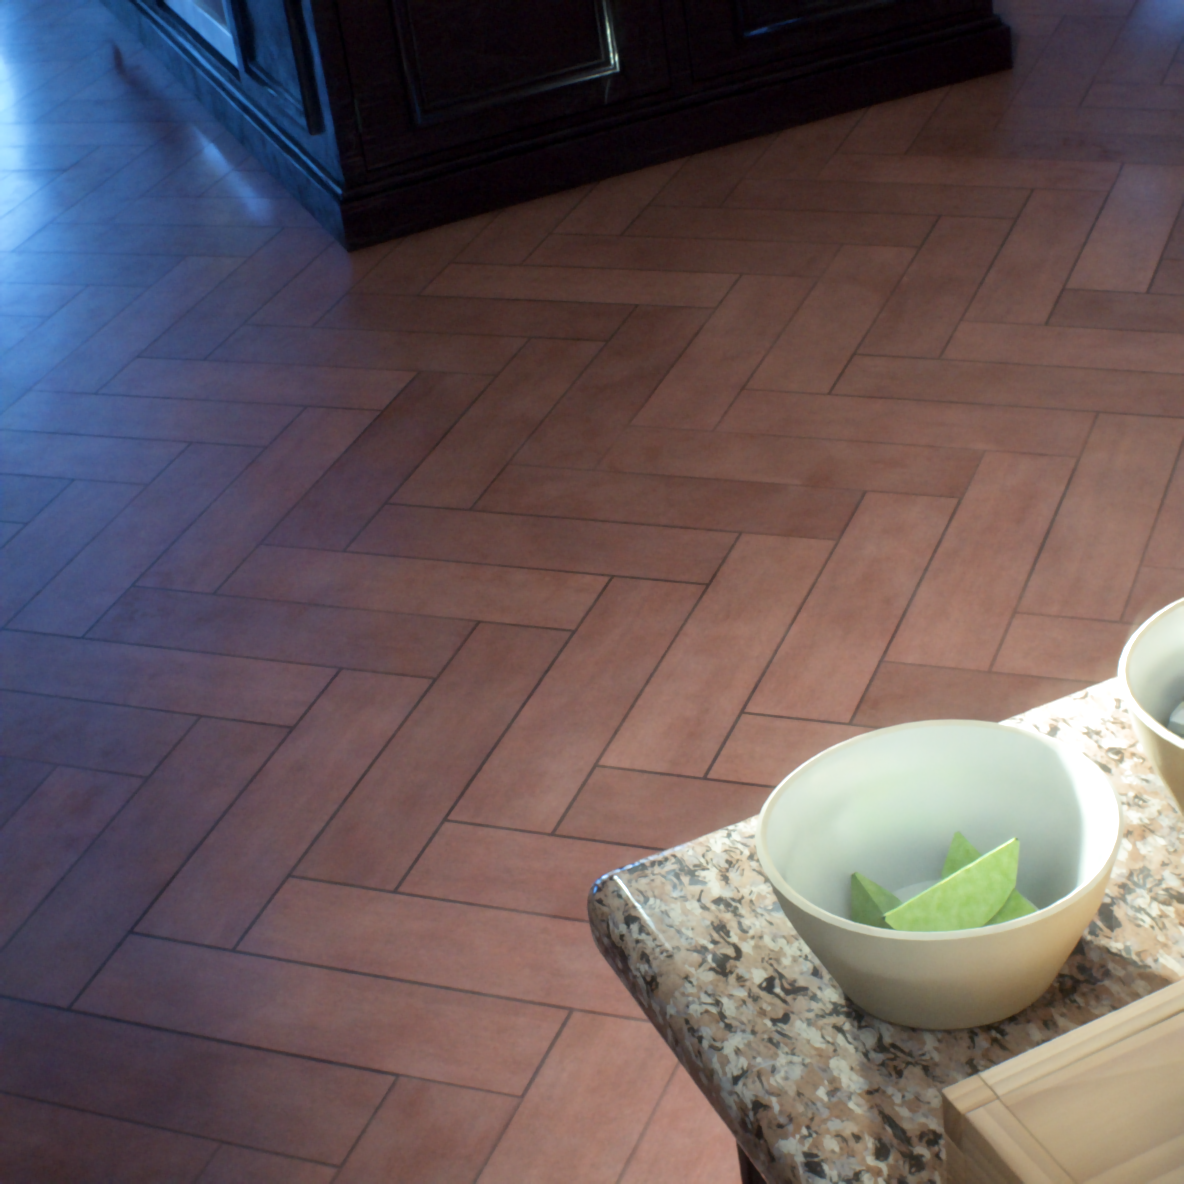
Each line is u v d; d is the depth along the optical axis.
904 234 3.663
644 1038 2.174
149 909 2.435
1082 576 2.754
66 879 2.497
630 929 0.878
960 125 4.036
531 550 2.969
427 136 3.869
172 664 2.846
